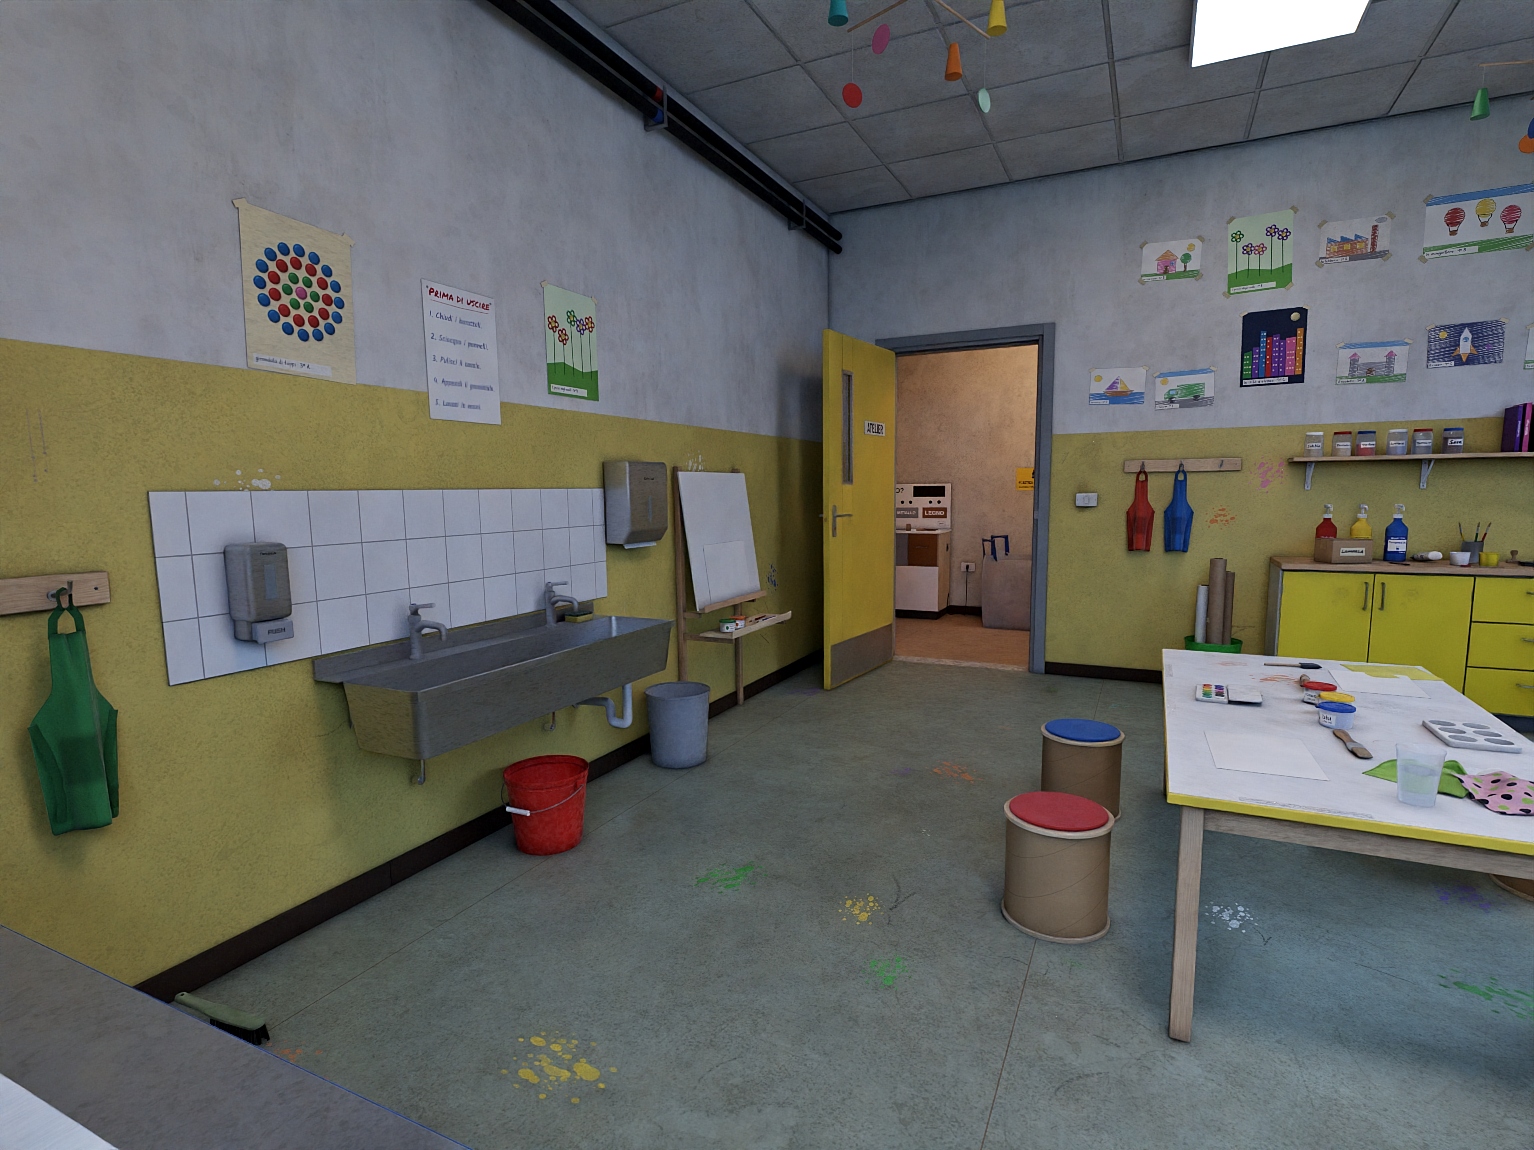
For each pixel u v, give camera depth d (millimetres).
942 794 3083
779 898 2315
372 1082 1611
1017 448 7053
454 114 2510
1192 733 2007
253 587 1918
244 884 2023
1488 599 3716
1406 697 2317
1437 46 3329
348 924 2204
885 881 2407
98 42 1673
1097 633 4881
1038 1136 1457
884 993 1874
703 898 2320
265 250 2000
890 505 5284
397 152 2331
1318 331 4222
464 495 2604
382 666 2302
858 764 3429
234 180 1928
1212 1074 1604
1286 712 2181
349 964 2016
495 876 2469
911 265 5110
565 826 2612
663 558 3694
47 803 1615
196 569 1882
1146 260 4529
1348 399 4200
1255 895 2299
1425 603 3821
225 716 1963
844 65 3421
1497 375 3929
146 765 1812
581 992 1892
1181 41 3265
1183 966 1680
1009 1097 1550
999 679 4909
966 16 3075
